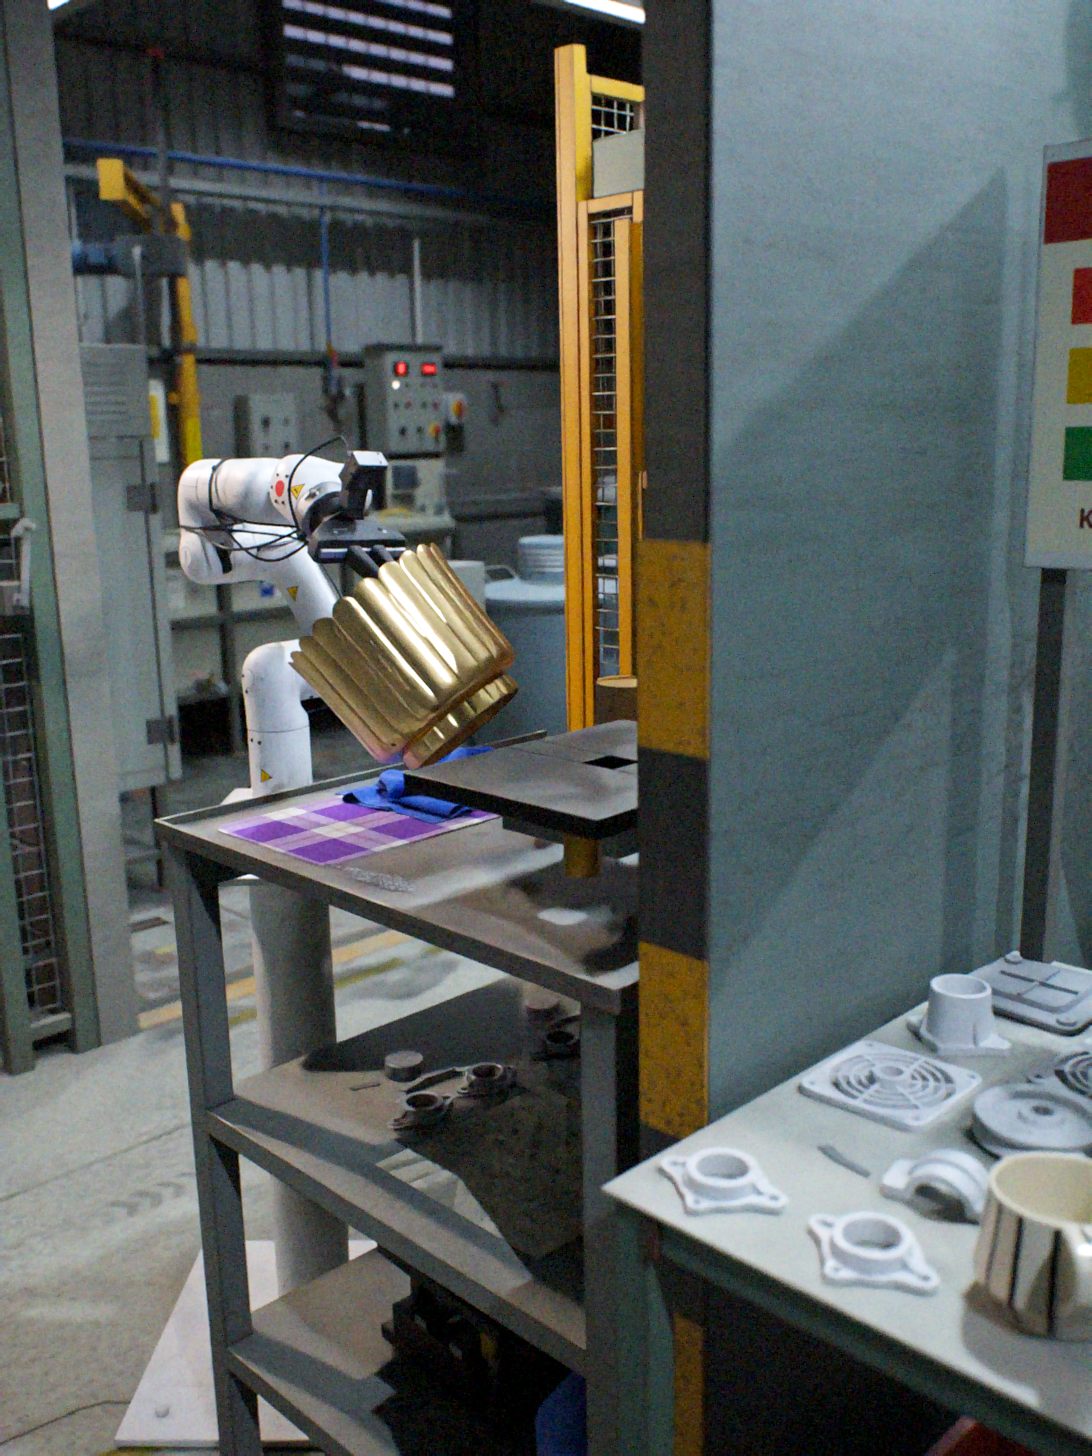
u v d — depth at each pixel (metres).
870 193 1.006
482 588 4.038
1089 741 1.404
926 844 1.196
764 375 0.948
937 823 1.205
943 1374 0.750
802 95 0.935
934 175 1.062
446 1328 1.625
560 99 1.852
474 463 7.454
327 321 6.595
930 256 1.073
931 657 1.158
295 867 1.422
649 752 0.995
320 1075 1.703
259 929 1.835
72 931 2.913
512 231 7.579
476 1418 1.557
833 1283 0.808
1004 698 1.260
